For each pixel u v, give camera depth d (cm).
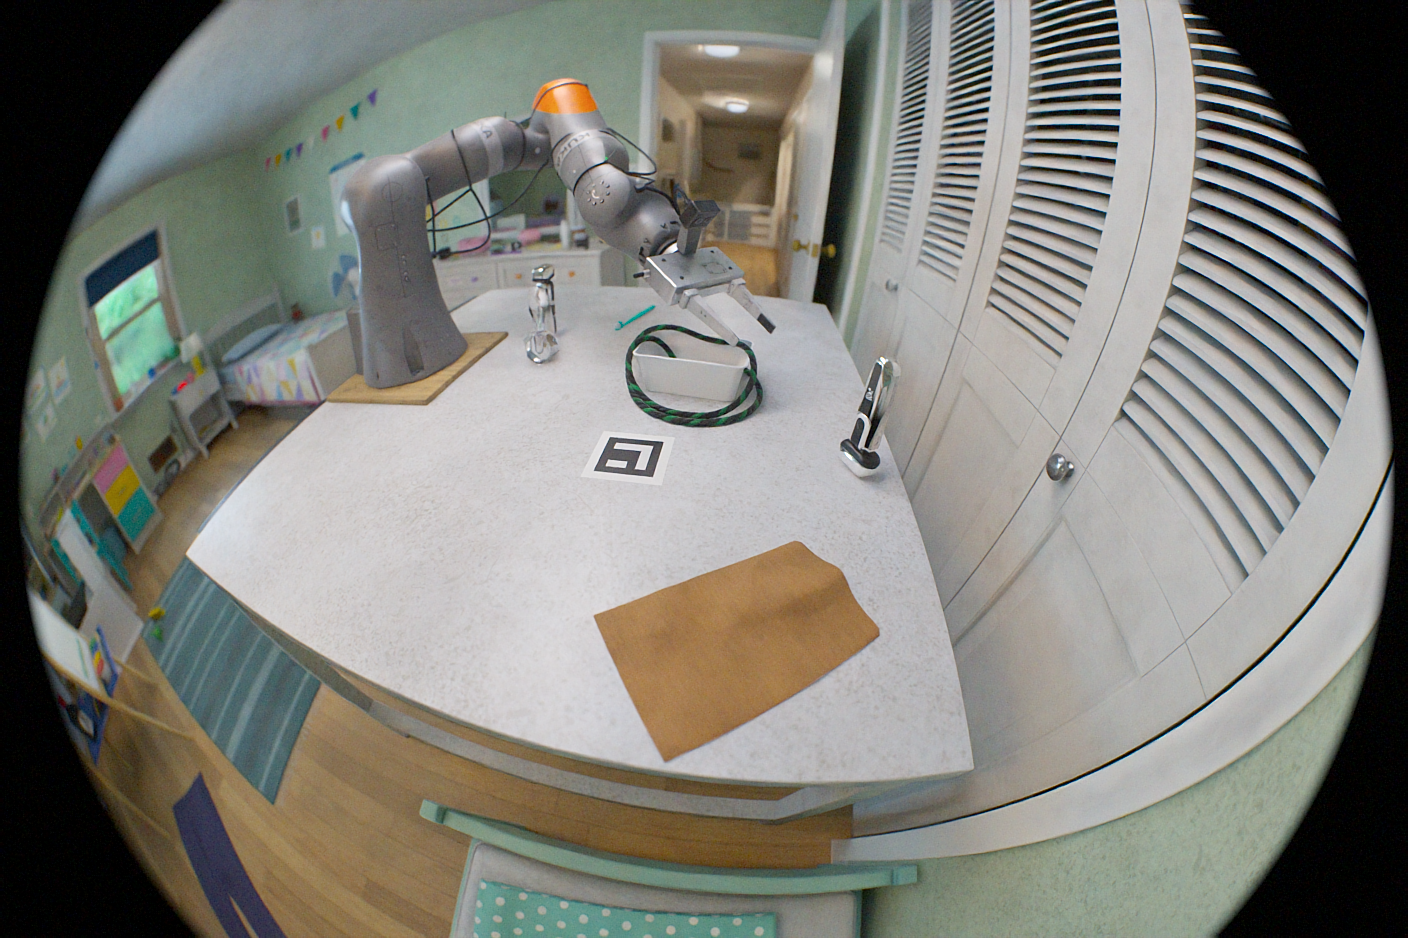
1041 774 30.6
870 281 125.1
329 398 61.9
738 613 35.7
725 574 39.3
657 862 56.7
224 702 64.9
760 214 696.0
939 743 26.5
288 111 103.8
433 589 35.2
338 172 167.2
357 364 67.2
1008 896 21.8
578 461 51.6
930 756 25.7
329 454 50.1
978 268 59.3
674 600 36.6
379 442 52.9
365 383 65.8
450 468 49.2
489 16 108.6
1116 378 30.3
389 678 27.4
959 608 61.0
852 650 33.4
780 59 223.9
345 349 189.6
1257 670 7.3
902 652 33.4
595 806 80.3
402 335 60.9
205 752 46.1
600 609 35.8
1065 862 17.8
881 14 65.9
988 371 58.6
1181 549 20.5
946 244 71.8
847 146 135.2
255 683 76.8
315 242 202.9
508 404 61.7
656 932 38.6
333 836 52.6
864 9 81.3
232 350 179.6
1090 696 28.5
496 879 43.1
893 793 65.4
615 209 53.3
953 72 51.5
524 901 39.4
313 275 222.6
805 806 50.1
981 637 53.1
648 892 46.1
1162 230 18.6
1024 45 25.5
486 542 40.5
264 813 45.3
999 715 43.1
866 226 117.9
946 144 65.2
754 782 25.6
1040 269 43.2
